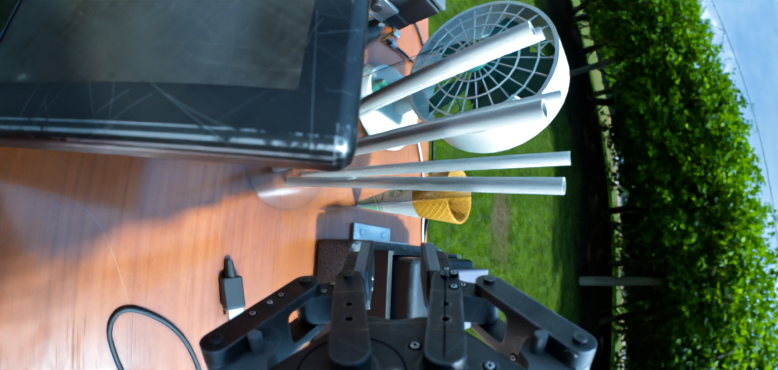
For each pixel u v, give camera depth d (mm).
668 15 2815
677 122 2583
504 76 295
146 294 173
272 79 80
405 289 243
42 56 69
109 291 155
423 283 164
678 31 2716
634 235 4480
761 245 1888
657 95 2881
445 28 335
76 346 133
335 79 84
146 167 182
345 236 322
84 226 149
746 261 2003
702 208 2397
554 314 106
